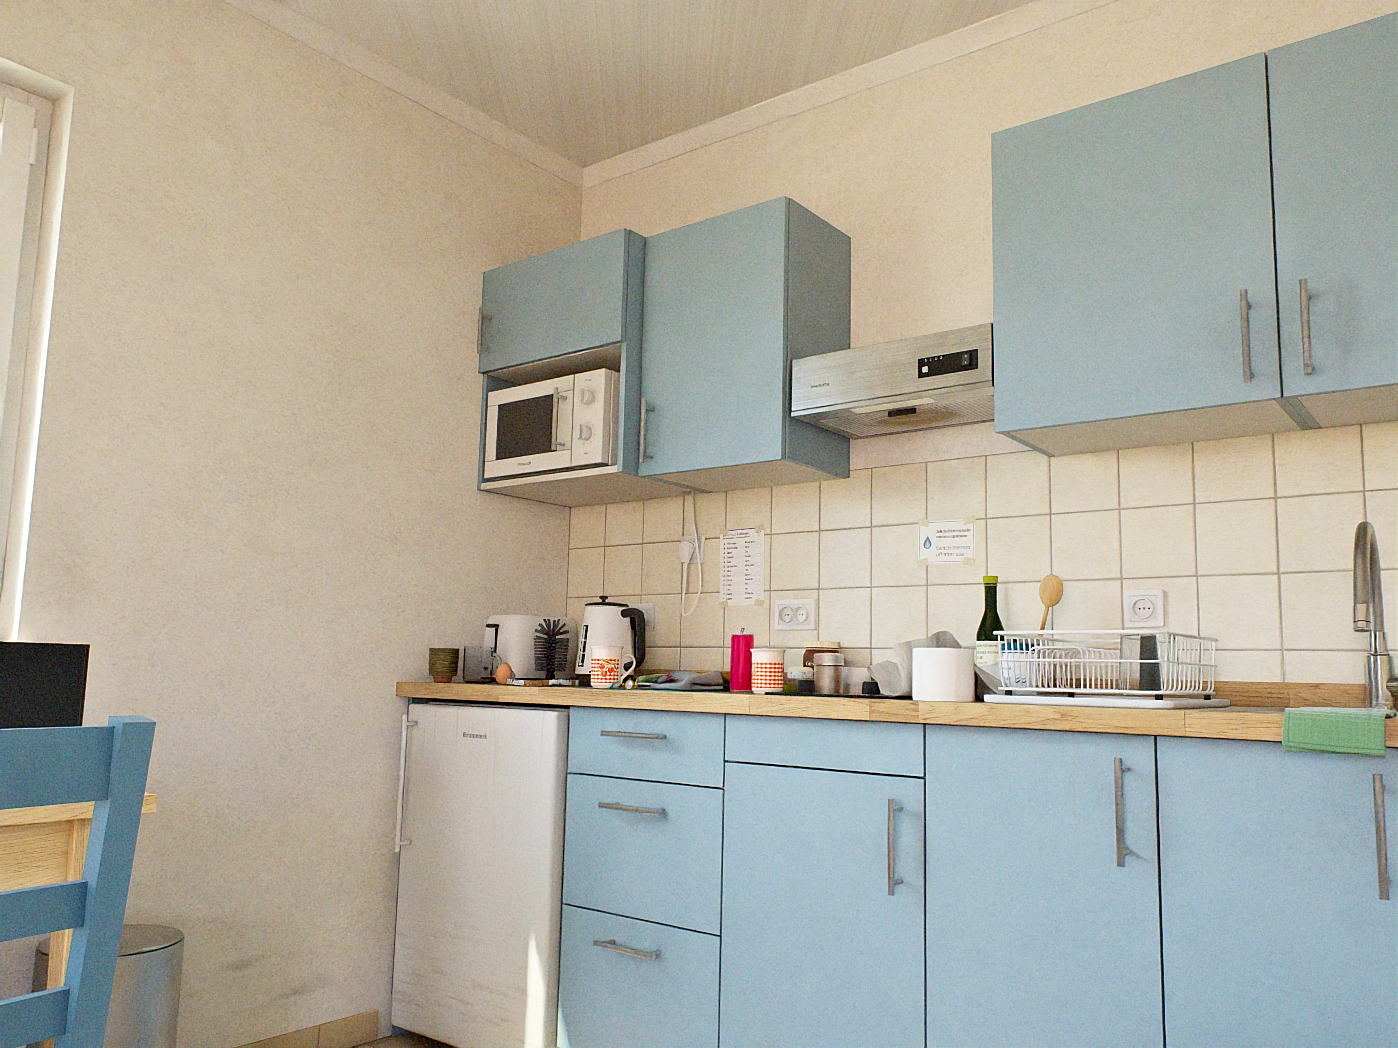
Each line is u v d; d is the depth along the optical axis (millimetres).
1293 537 2146
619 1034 2310
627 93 3029
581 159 3425
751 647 2448
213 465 2491
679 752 2298
